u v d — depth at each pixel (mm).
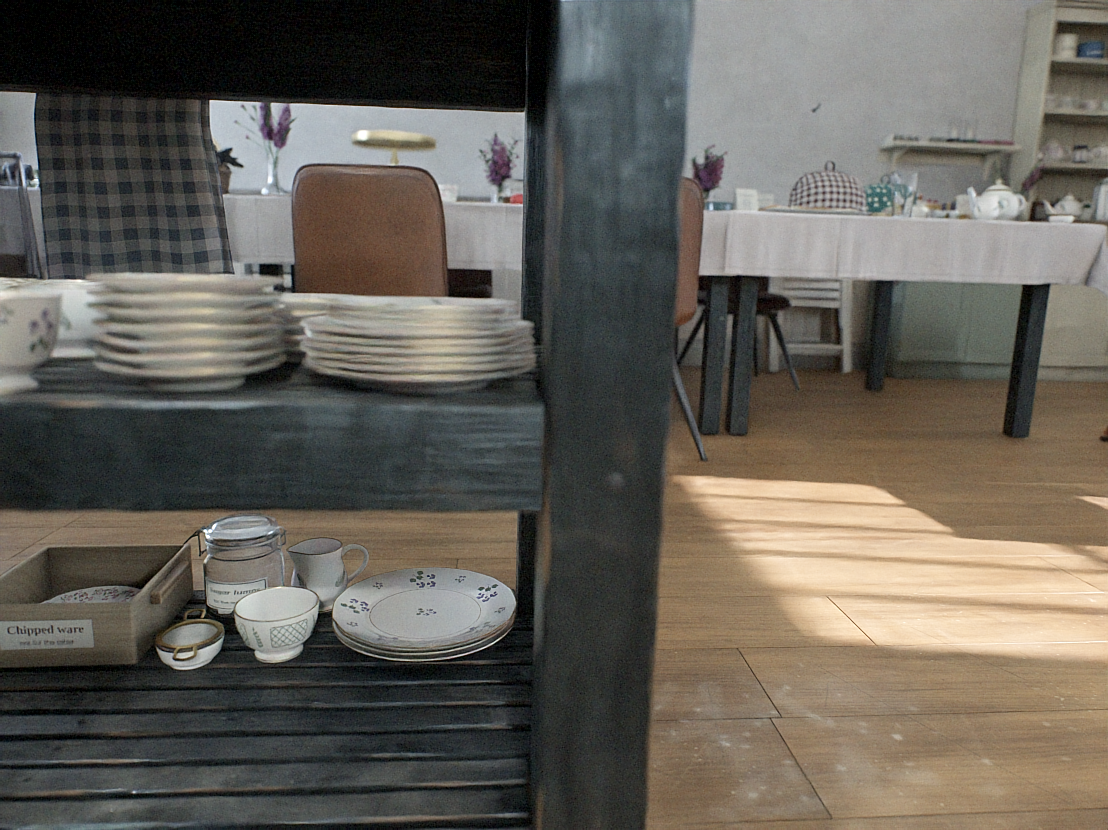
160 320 530
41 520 1604
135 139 974
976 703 1005
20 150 4053
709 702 993
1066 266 2496
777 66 4272
